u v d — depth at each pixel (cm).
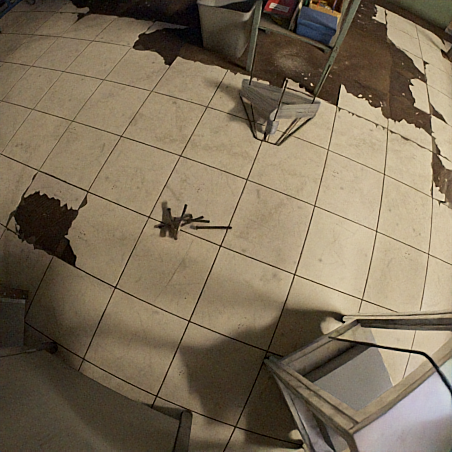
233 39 137.4
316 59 152.5
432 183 123.4
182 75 144.9
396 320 66.0
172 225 112.1
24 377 60.0
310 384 55.4
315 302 104.1
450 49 158.3
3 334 95.9
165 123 133.1
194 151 127.4
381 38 166.5
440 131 135.6
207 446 85.1
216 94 139.7
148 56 151.3
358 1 84.0
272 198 119.3
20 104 141.1
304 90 141.8
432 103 143.7
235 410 90.2
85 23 167.8
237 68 147.7
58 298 104.3
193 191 120.4
